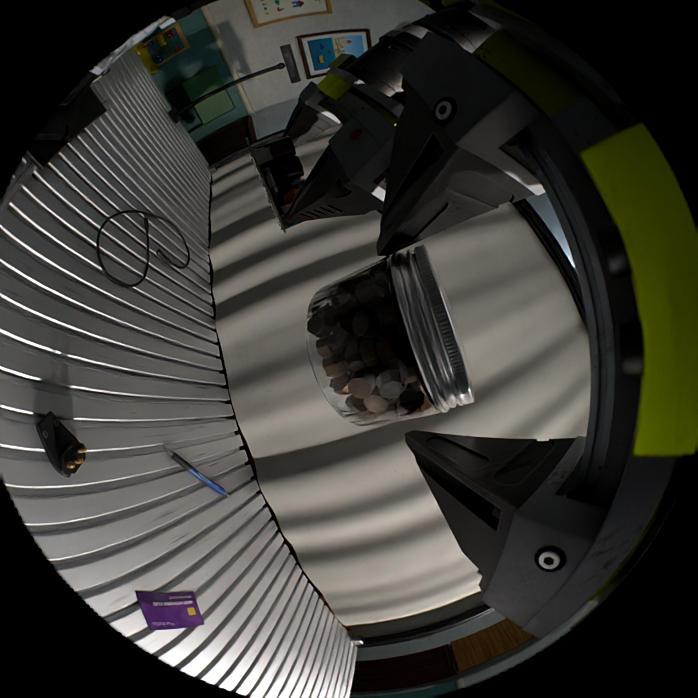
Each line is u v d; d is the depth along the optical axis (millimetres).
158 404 234
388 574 306
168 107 299
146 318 257
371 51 56
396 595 282
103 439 127
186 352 337
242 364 448
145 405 210
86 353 137
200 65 450
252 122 978
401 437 379
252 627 110
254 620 126
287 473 383
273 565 261
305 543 349
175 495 196
